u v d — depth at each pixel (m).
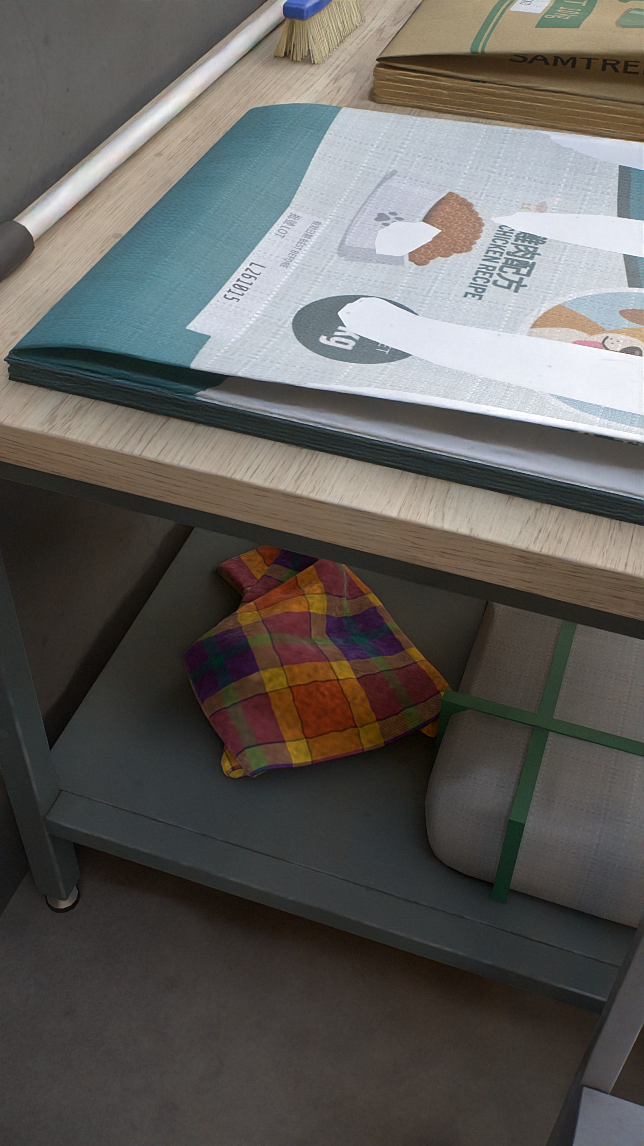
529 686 1.130
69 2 0.987
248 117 1.050
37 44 0.957
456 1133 1.146
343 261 0.878
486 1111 1.162
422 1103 1.167
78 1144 1.132
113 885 1.339
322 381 0.732
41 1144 1.132
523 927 1.092
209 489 0.736
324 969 1.269
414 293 0.846
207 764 1.222
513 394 0.752
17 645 1.024
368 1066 1.193
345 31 1.281
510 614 1.200
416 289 0.851
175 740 1.244
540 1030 1.224
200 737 1.248
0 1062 1.189
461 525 0.694
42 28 0.958
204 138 1.085
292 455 0.740
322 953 1.283
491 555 0.693
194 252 0.852
